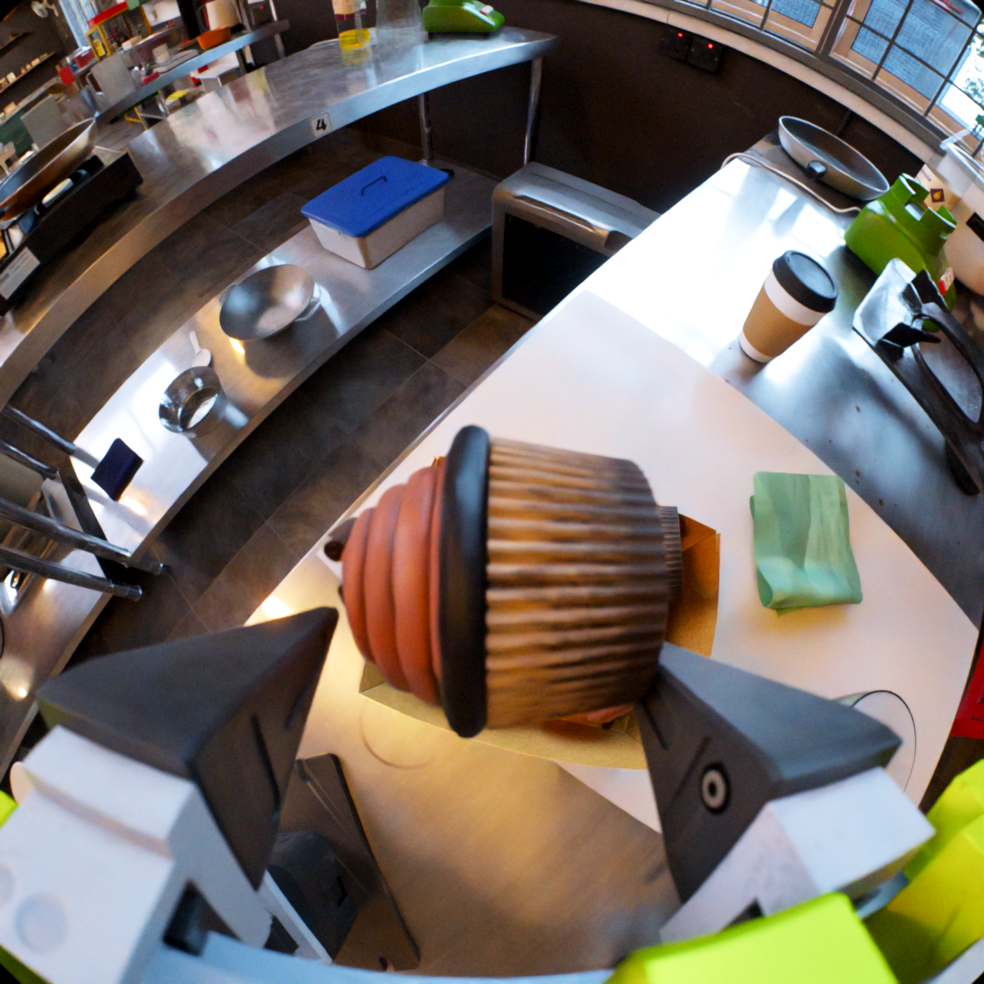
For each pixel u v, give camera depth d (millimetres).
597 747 221
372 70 639
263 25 1057
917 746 237
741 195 480
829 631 278
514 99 1174
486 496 69
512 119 1257
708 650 219
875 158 617
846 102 547
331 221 1043
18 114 2438
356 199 1079
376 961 185
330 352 1104
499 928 207
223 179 522
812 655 272
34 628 778
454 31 741
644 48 777
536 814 240
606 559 67
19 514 531
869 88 487
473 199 1323
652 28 708
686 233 432
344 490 1158
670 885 217
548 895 217
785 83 629
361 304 1137
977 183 305
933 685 256
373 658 80
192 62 946
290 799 228
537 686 67
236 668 53
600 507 71
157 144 575
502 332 1352
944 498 325
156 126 627
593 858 227
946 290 364
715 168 976
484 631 63
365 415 1239
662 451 327
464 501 65
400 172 1132
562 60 946
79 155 357
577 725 253
